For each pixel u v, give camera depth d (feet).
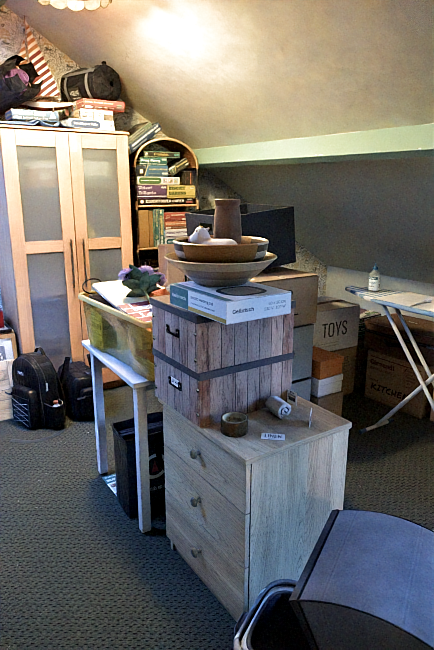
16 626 5.743
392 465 9.055
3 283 11.574
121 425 7.862
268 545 5.408
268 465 5.140
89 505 7.908
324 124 9.238
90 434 10.157
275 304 5.154
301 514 5.598
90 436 10.077
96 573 6.525
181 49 9.148
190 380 5.558
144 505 7.121
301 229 15.436
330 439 5.592
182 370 5.646
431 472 8.837
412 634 3.502
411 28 6.240
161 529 7.330
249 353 5.688
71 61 11.777
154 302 5.957
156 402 11.658
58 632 5.666
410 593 3.830
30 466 9.000
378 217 11.945
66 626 5.743
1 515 7.667
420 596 3.823
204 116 11.276
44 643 5.531
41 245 10.662
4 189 10.125
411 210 10.808
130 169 12.359
